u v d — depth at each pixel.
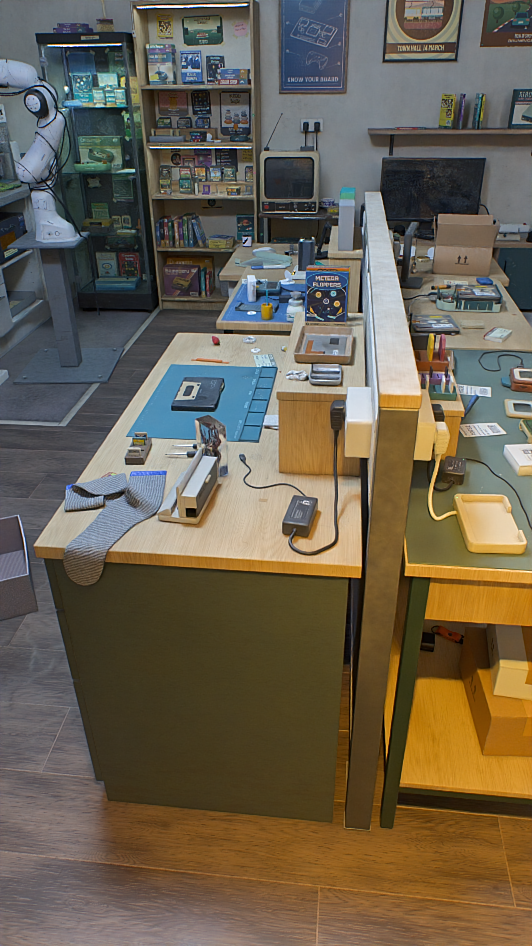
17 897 1.364
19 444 3.034
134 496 1.215
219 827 1.486
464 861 1.417
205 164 4.462
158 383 1.740
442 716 1.531
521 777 1.398
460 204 4.289
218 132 4.354
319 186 4.487
